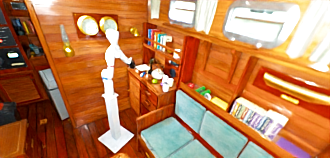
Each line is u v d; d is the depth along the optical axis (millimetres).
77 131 2100
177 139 1650
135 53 2176
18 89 2232
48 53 1493
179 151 1518
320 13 671
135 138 2107
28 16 2161
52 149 1825
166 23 1712
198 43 1587
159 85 1815
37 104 2502
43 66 2279
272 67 1098
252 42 1018
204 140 1708
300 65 809
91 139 2010
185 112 1755
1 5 1729
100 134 2099
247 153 1192
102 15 1627
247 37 1022
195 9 1313
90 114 2200
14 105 1834
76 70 1759
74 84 1827
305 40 738
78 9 1480
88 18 1503
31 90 2338
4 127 1501
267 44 936
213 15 1105
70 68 1705
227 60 1384
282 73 1046
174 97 1862
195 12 1323
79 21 1515
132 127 2282
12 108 1785
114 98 1668
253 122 1185
